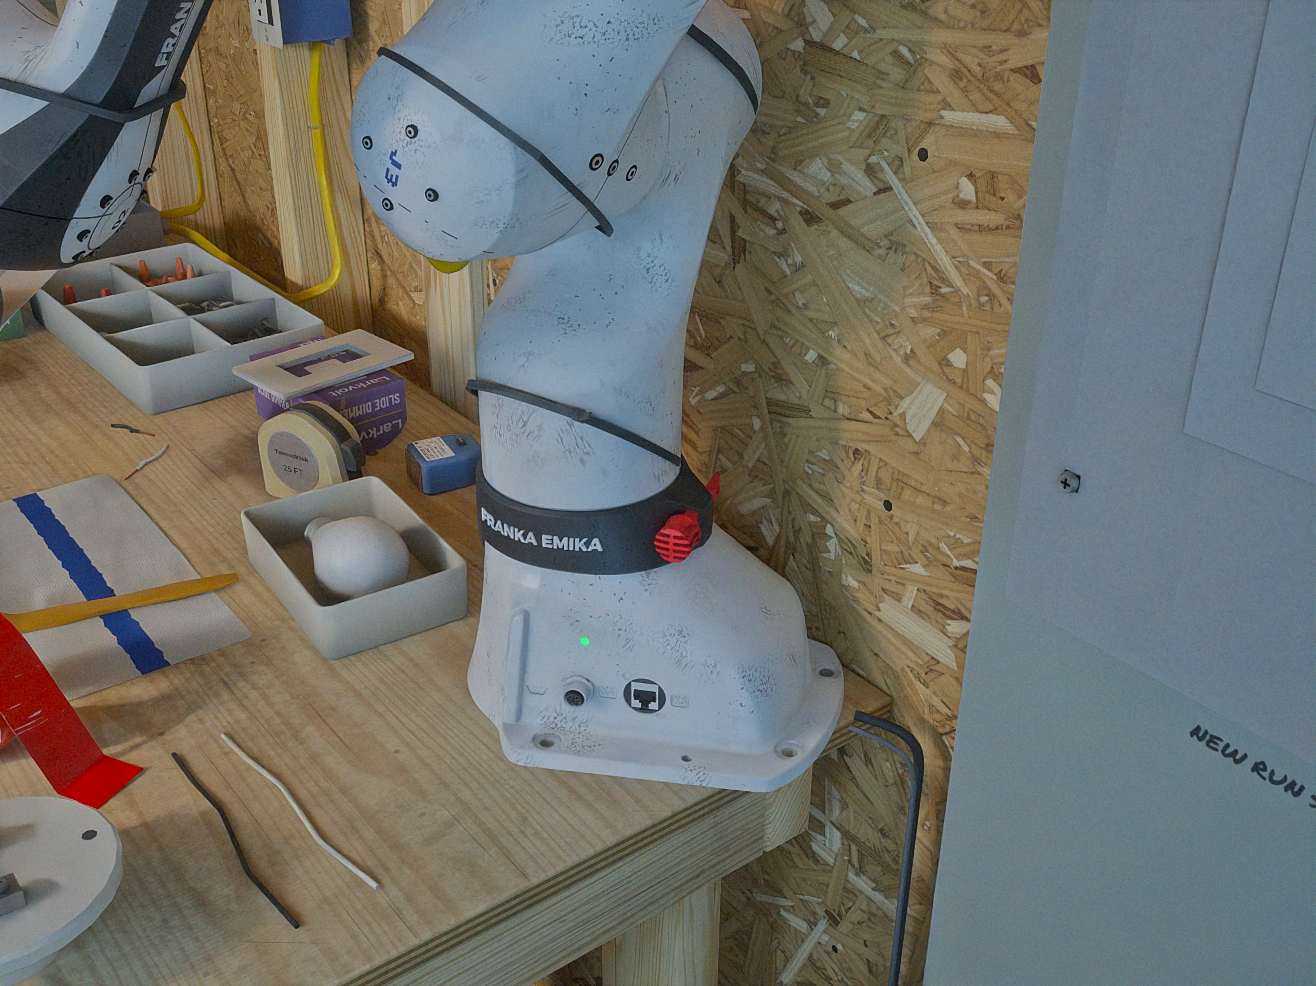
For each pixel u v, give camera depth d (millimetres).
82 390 1202
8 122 518
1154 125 447
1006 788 734
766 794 830
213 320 1263
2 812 655
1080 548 521
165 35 522
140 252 1398
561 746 756
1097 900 704
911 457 747
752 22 750
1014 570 551
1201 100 431
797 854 947
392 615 850
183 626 874
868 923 903
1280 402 436
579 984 1311
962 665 761
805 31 720
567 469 710
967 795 761
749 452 861
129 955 635
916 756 777
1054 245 610
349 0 1267
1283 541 452
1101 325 485
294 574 925
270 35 1253
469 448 1041
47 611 880
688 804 732
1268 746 595
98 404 1176
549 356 690
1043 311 625
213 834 706
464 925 659
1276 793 599
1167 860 659
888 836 859
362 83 598
